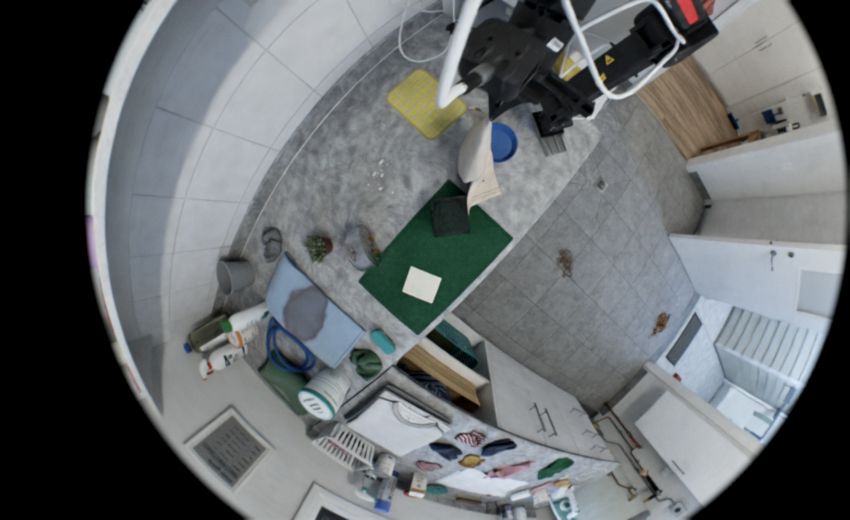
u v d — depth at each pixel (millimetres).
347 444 469
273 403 474
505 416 658
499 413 659
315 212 547
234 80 237
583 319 1427
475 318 1425
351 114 557
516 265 1440
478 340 1284
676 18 117
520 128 558
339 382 484
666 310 1429
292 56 326
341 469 406
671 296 1434
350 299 539
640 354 1413
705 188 1374
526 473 510
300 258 542
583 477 503
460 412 534
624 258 1445
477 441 506
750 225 799
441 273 542
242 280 470
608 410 1301
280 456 277
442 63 564
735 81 1123
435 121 554
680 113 1497
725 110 1519
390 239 546
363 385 529
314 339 502
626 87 1474
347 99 559
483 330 1422
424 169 553
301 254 542
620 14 257
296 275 517
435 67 563
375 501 294
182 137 183
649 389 1144
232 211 429
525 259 1441
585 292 1435
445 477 507
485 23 118
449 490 502
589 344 1419
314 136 554
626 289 1436
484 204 551
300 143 537
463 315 1425
